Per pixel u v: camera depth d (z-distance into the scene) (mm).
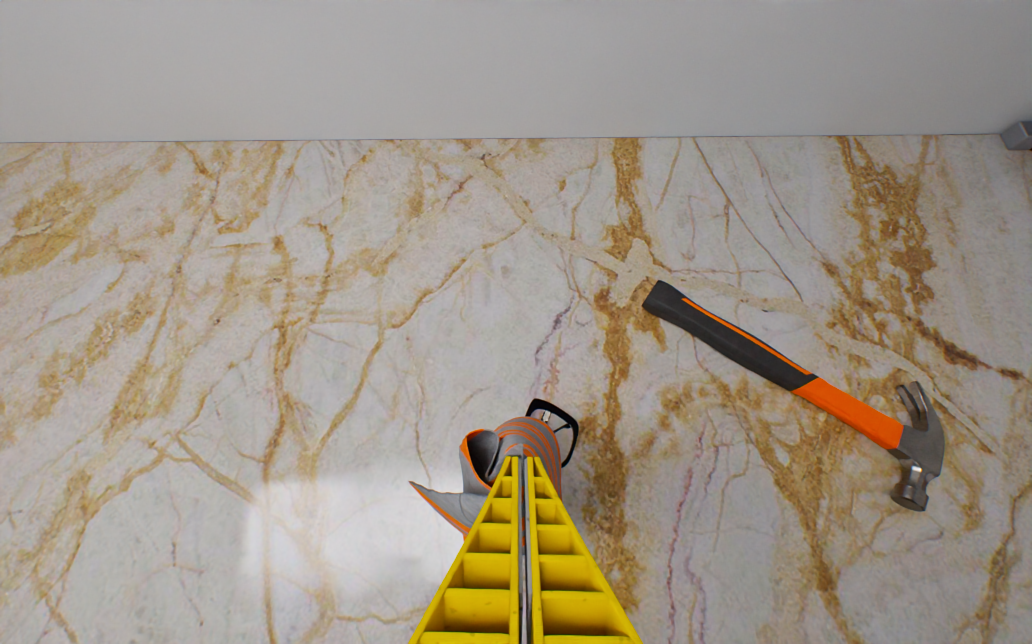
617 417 507
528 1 469
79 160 624
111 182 612
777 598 446
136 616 435
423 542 460
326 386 516
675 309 524
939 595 448
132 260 570
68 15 472
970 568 457
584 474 485
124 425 498
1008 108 613
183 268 567
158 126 612
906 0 476
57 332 536
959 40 519
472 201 607
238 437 495
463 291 560
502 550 126
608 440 498
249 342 534
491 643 93
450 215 599
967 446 500
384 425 501
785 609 443
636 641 93
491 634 94
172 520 465
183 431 497
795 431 503
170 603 439
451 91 569
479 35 502
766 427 505
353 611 438
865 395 519
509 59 530
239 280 562
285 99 575
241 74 541
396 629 433
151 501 471
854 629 437
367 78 549
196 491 475
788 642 433
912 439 479
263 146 636
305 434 497
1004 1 479
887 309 557
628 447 495
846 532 468
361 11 475
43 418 500
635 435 500
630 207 606
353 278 565
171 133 623
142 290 556
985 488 484
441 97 577
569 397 514
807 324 549
